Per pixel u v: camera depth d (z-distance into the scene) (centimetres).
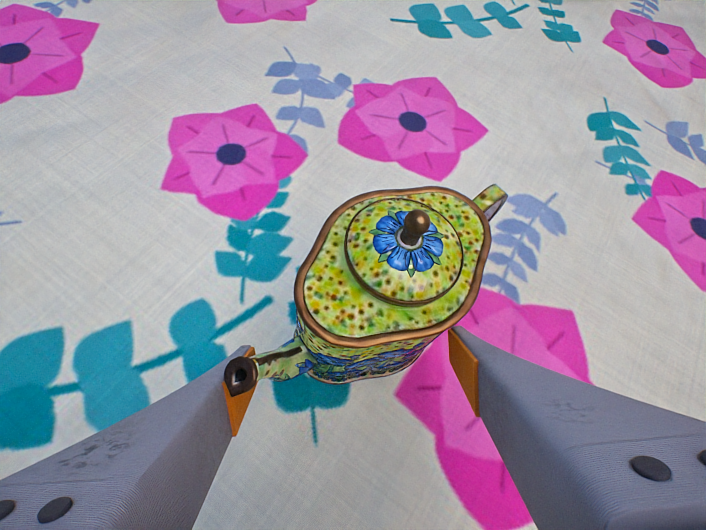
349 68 23.1
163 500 6.7
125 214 16.8
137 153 18.4
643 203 20.6
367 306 10.5
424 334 10.3
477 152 21.0
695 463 5.1
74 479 6.2
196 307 15.2
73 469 6.5
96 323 14.5
